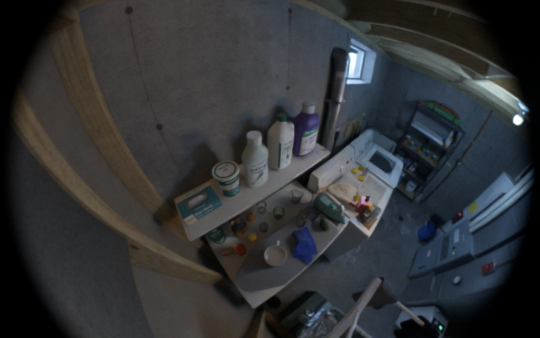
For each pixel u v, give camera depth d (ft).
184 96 1.366
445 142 4.062
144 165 1.439
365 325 2.654
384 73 5.025
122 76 0.782
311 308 2.666
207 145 1.946
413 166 5.997
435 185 5.444
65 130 0.405
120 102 0.901
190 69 1.223
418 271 3.121
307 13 1.454
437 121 4.342
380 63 4.122
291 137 2.132
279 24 1.409
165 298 0.788
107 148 0.927
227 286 3.069
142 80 0.952
